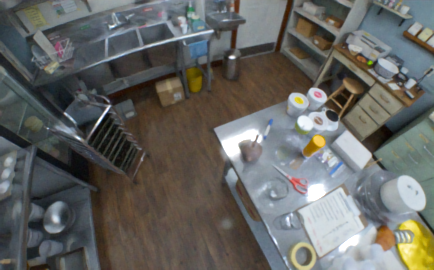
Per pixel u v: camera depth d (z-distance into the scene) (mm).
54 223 1069
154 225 1391
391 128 1860
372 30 1689
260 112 977
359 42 1623
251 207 1076
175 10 1708
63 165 1223
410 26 1307
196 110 2138
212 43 2321
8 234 542
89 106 1070
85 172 1533
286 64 2736
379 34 1634
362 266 508
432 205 1147
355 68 1639
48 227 1010
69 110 1051
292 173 769
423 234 550
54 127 966
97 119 1006
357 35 1628
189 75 2291
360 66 1568
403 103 1277
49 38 1313
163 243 1307
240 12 2096
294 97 910
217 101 2225
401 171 1387
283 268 988
